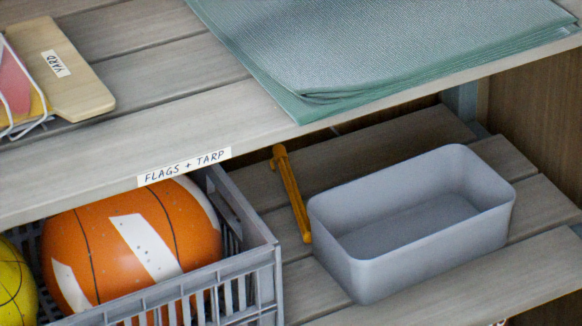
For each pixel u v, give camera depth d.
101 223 1.555
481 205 1.869
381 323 1.704
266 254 1.583
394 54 1.499
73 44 1.538
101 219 1.558
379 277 1.711
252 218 1.617
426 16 1.571
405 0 1.603
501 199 1.823
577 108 1.963
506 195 1.810
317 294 1.749
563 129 2.013
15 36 1.501
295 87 1.413
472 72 1.496
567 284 1.762
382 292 1.731
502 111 2.163
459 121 2.062
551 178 2.079
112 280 1.544
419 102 2.188
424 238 1.714
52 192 1.317
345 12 1.581
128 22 1.577
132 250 1.546
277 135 1.403
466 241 1.770
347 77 1.455
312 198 1.783
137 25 1.571
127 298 1.504
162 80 1.476
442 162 1.882
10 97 1.383
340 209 1.816
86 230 1.557
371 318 1.712
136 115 1.422
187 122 1.411
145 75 1.485
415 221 1.865
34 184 1.327
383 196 1.848
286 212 1.886
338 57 1.496
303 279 1.772
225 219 1.705
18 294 1.522
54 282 1.582
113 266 1.543
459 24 1.552
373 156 1.991
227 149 1.380
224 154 1.381
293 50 1.502
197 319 1.701
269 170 1.965
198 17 1.582
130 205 1.565
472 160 1.866
